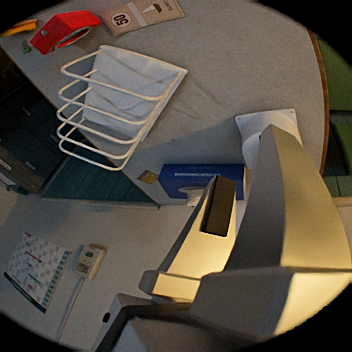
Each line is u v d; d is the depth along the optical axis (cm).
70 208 119.3
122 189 109.3
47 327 56.2
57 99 46.7
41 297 73.0
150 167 64.7
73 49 31.6
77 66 36.0
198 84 34.7
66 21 18.8
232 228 7.9
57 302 68.5
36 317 62.7
